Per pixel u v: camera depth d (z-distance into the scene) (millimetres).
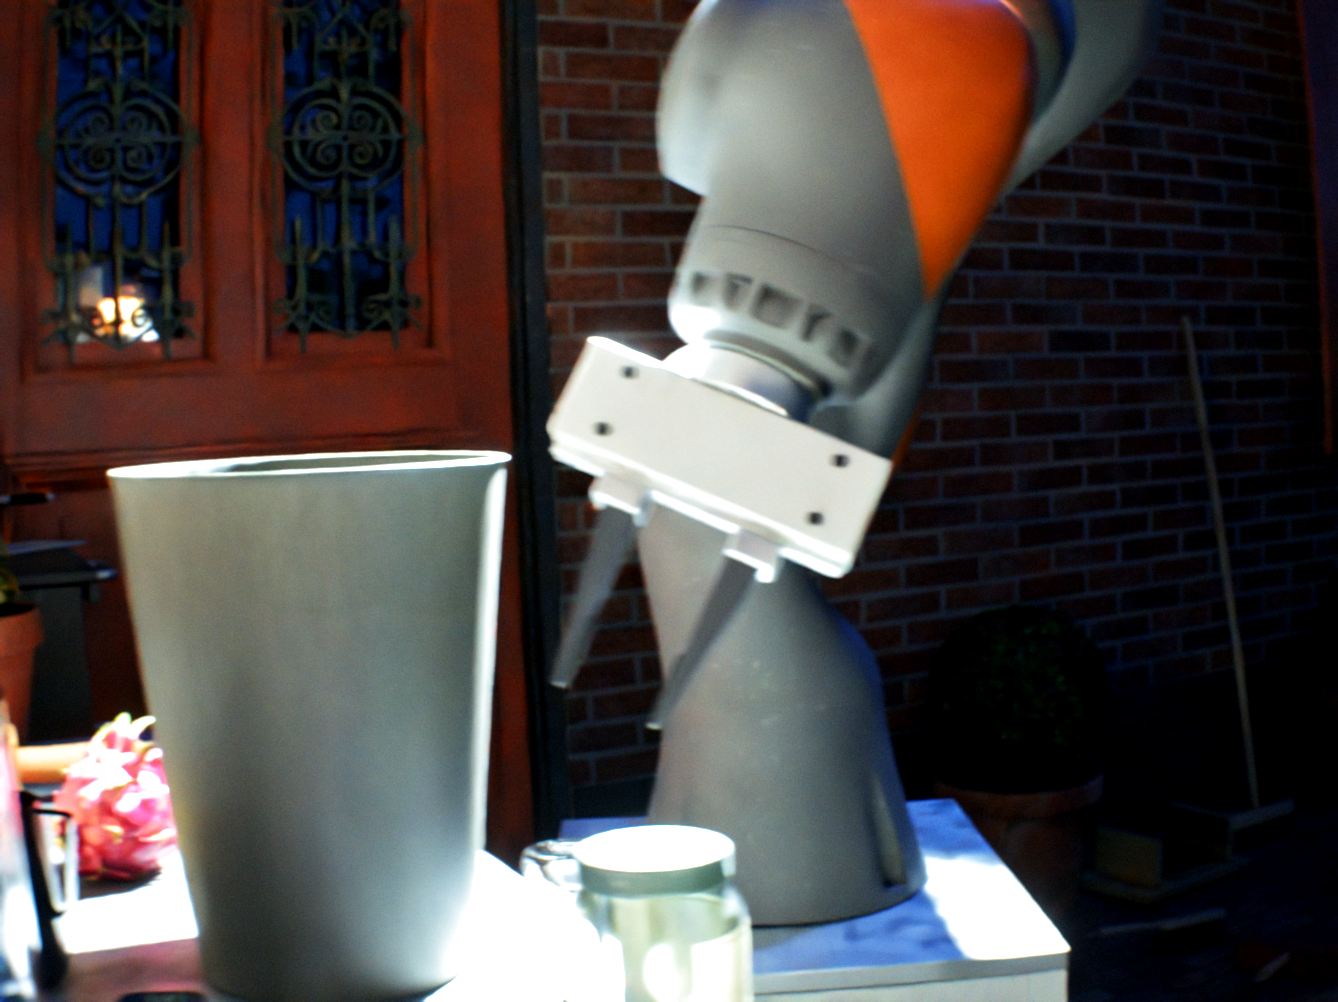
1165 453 3891
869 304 651
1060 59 820
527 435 3140
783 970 1053
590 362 669
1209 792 4025
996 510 3637
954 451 3575
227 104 2876
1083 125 1034
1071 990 2897
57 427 2753
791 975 1050
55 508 2767
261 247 2911
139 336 2828
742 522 663
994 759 3209
